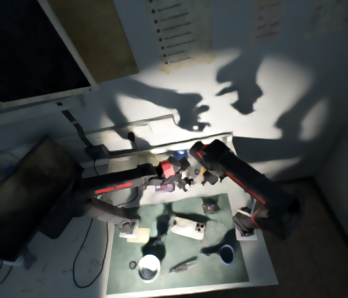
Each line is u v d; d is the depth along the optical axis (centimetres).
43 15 46.6
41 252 95.4
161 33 68.5
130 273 81.3
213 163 55.9
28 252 94.7
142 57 74.9
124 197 104.4
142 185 70.1
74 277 85.1
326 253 133.5
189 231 85.6
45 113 85.1
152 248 85.5
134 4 61.5
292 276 129.9
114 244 90.0
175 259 80.9
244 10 64.9
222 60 78.0
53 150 90.9
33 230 90.1
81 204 59.3
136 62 76.2
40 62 56.1
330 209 143.4
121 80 81.8
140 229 91.7
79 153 117.9
